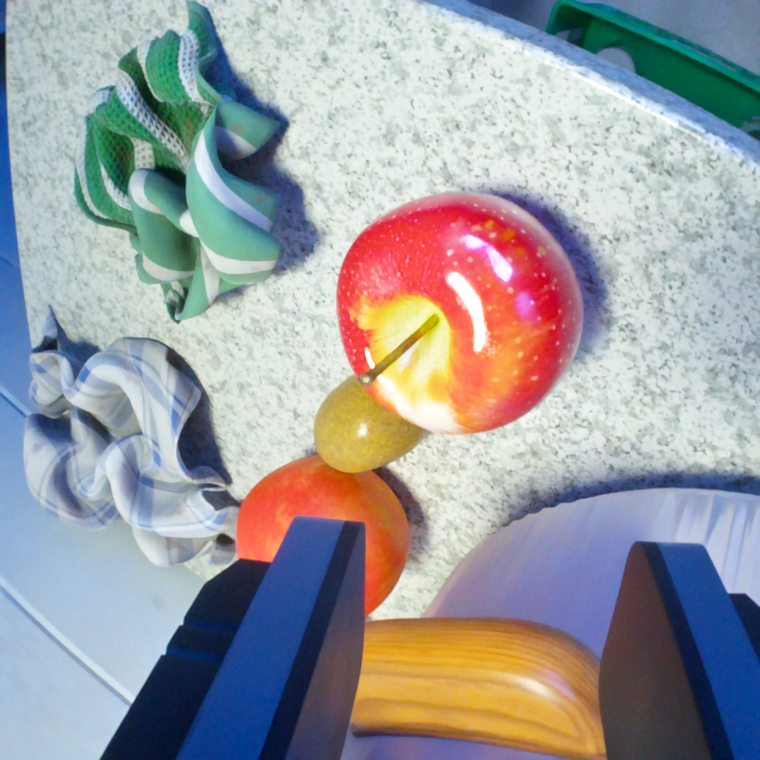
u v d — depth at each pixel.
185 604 0.532
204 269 0.280
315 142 0.249
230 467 0.407
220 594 0.059
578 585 0.203
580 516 0.238
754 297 0.194
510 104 0.203
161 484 0.428
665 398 0.232
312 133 0.247
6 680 0.442
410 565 0.367
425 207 0.184
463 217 0.178
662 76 0.900
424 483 0.324
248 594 0.060
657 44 0.876
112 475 0.399
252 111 0.233
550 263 0.181
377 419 0.255
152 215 0.273
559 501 0.285
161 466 0.388
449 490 0.317
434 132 0.222
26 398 0.633
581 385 0.248
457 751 0.164
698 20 0.824
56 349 0.436
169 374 0.358
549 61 0.189
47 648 0.471
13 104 0.330
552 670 0.141
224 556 0.433
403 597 0.389
